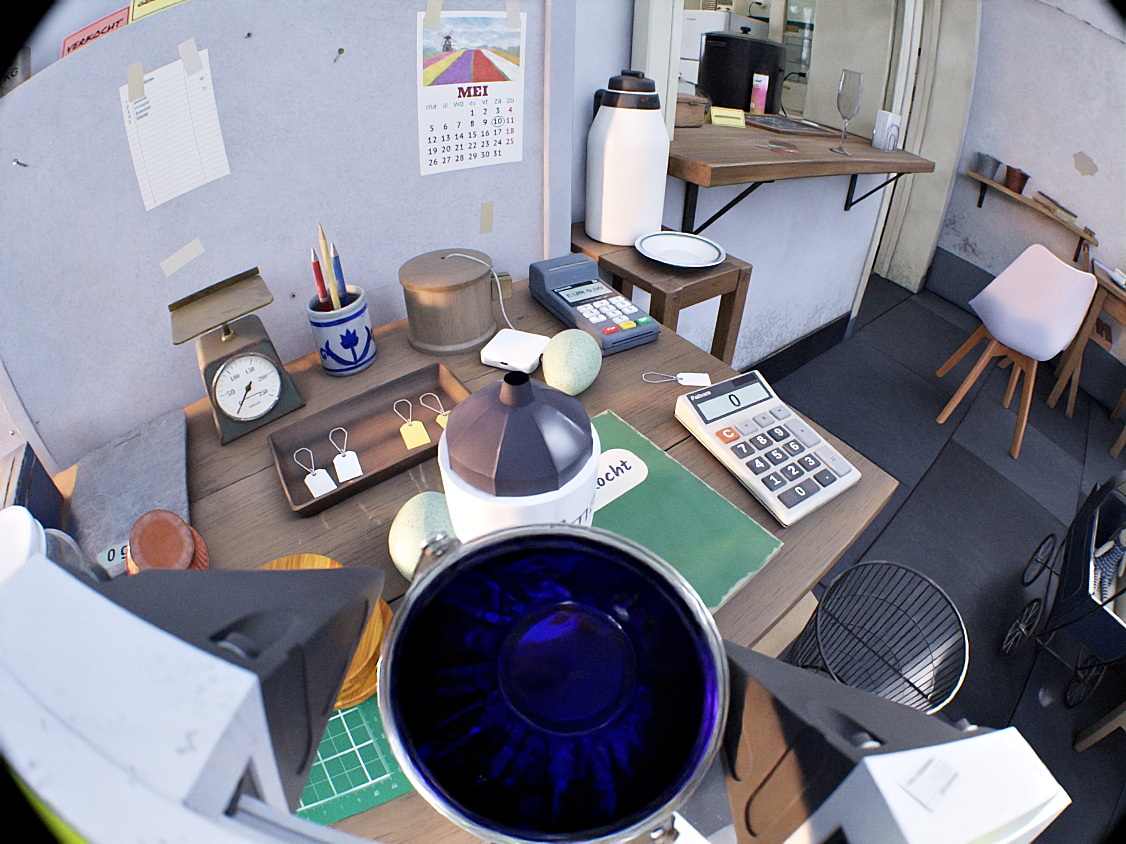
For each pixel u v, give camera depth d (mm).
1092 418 1801
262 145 428
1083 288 1079
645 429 495
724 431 467
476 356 582
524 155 644
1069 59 1230
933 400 1830
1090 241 1581
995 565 1202
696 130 1027
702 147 853
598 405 521
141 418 480
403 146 536
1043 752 717
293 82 408
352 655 89
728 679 92
